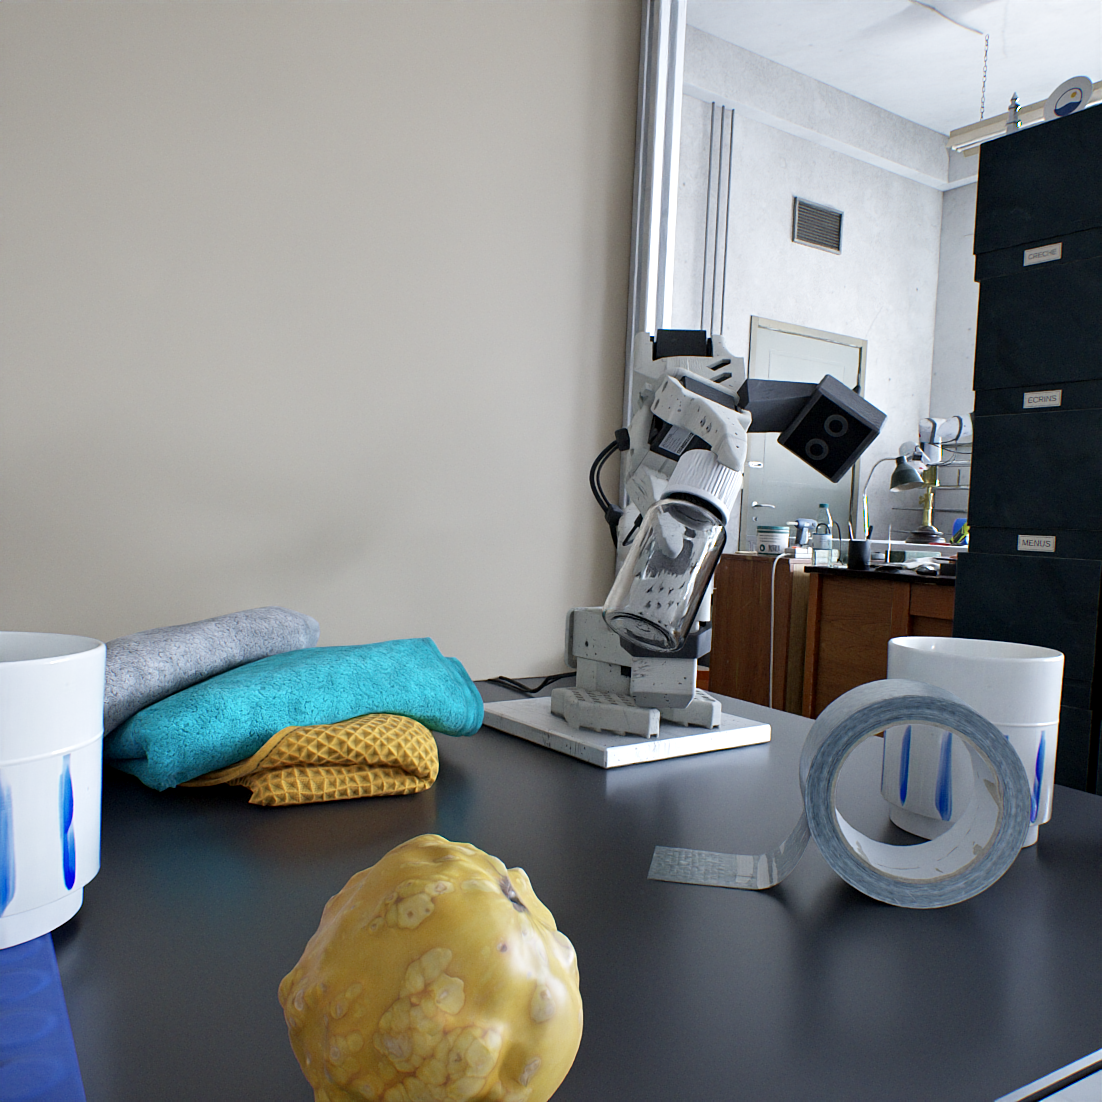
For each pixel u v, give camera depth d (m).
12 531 0.637
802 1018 0.284
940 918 0.363
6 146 0.621
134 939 0.316
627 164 0.881
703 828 0.458
